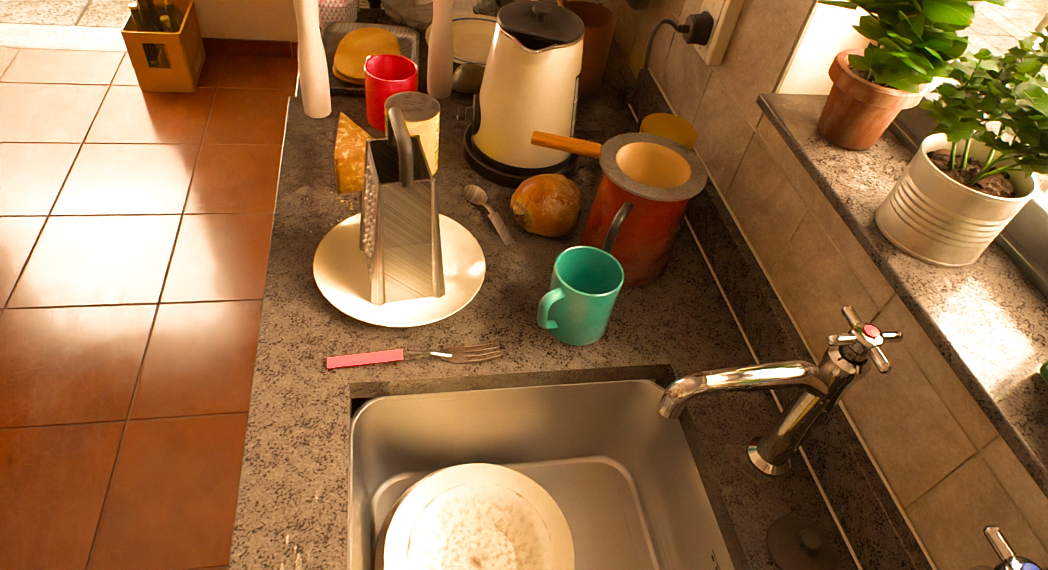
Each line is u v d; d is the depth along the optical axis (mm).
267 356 716
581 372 763
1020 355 528
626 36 1231
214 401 1650
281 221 862
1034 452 463
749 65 829
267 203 2170
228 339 1782
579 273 795
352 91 1093
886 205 615
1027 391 502
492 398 772
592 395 802
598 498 862
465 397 762
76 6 2879
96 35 2738
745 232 852
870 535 620
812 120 746
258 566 568
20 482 1455
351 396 725
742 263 825
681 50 1012
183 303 1849
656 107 1062
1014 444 474
